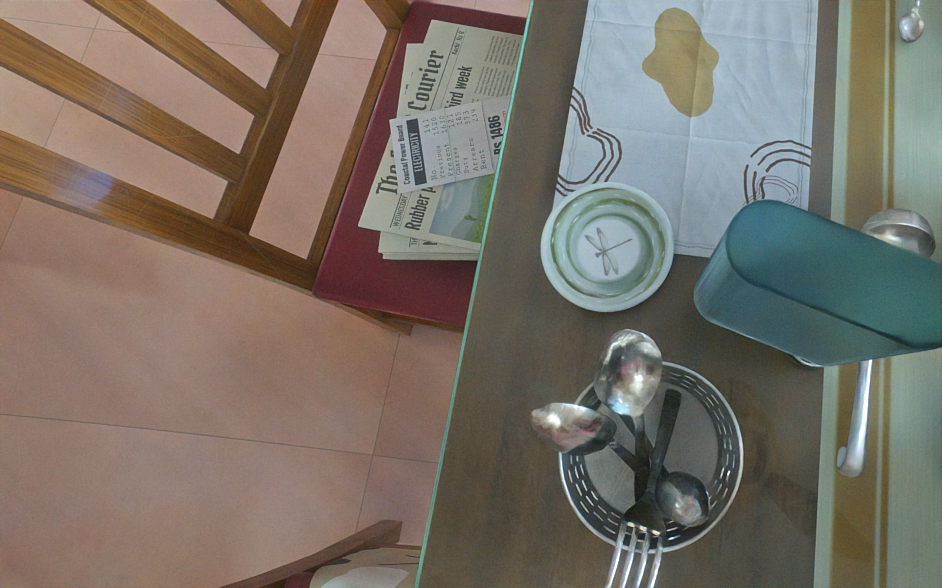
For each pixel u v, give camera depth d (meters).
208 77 0.625
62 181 0.503
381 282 0.793
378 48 1.392
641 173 0.507
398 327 1.139
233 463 1.153
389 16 0.893
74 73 0.511
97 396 1.180
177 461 1.152
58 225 1.268
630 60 0.534
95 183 0.527
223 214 0.668
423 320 1.041
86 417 1.170
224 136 1.328
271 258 0.725
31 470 1.144
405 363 1.208
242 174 0.680
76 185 0.513
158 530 1.120
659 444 0.401
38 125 1.325
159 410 1.175
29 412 1.170
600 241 0.481
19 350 1.200
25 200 1.281
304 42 0.736
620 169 0.507
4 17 1.392
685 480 0.361
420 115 0.792
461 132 0.787
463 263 0.802
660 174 0.507
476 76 0.813
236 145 1.323
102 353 1.201
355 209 0.819
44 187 0.492
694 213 0.498
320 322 1.226
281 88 0.712
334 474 1.151
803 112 0.524
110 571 1.102
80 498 1.132
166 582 1.098
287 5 1.417
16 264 1.245
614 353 0.336
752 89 0.529
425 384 1.198
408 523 1.131
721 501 0.357
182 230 0.610
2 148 0.463
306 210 1.287
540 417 0.301
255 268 0.704
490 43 0.826
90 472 1.144
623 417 0.430
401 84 0.816
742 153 0.513
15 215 1.272
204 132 1.329
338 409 1.182
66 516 1.124
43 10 1.400
